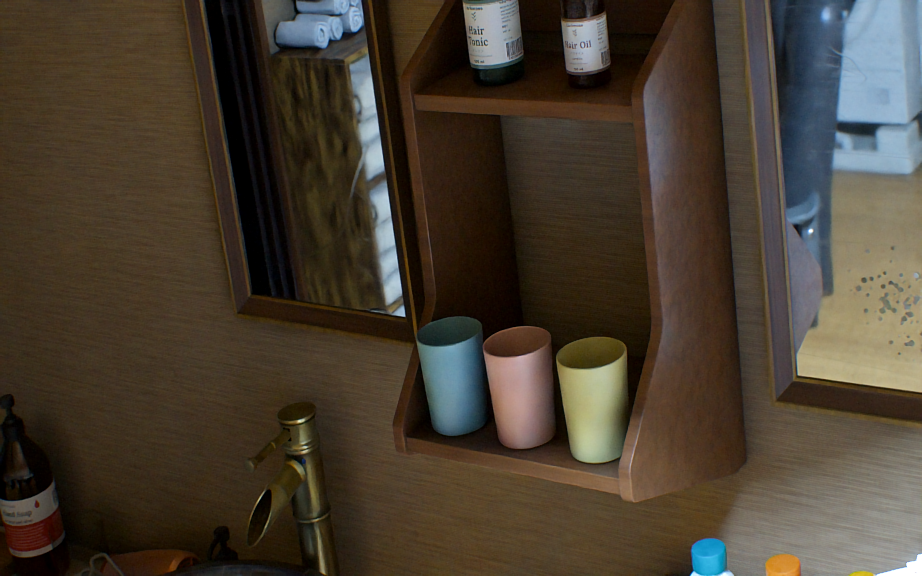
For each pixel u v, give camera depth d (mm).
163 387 2368
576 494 1985
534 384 1692
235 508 2356
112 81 2237
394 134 1952
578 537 2003
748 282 1759
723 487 1858
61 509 2606
